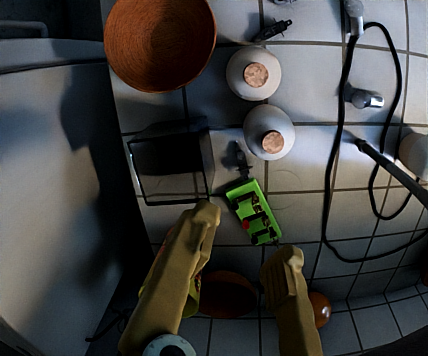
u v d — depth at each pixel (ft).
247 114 0.846
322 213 1.094
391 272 1.251
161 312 0.248
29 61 0.838
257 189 1.034
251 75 0.610
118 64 0.751
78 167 1.251
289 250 0.465
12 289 0.698
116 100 0.954
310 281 1.325
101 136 1.502
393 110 0.816
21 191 0.828
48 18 2.737
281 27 0.719
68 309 1.019
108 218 1.553
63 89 1.098
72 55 1.145
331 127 0.906
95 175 1.424
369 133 0.891
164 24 0.776
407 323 1.062
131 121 0.991
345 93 0.836
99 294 1.331
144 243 2.258
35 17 2.464
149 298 0.258
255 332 1.302
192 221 0.428
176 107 0.945
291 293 0.383
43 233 0.941
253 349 1.194
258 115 0.733
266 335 1.271
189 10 0.713
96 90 1.421
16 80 0.771
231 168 1.040
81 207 1.261
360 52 0.753
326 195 1.048
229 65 0.666
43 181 0.969
